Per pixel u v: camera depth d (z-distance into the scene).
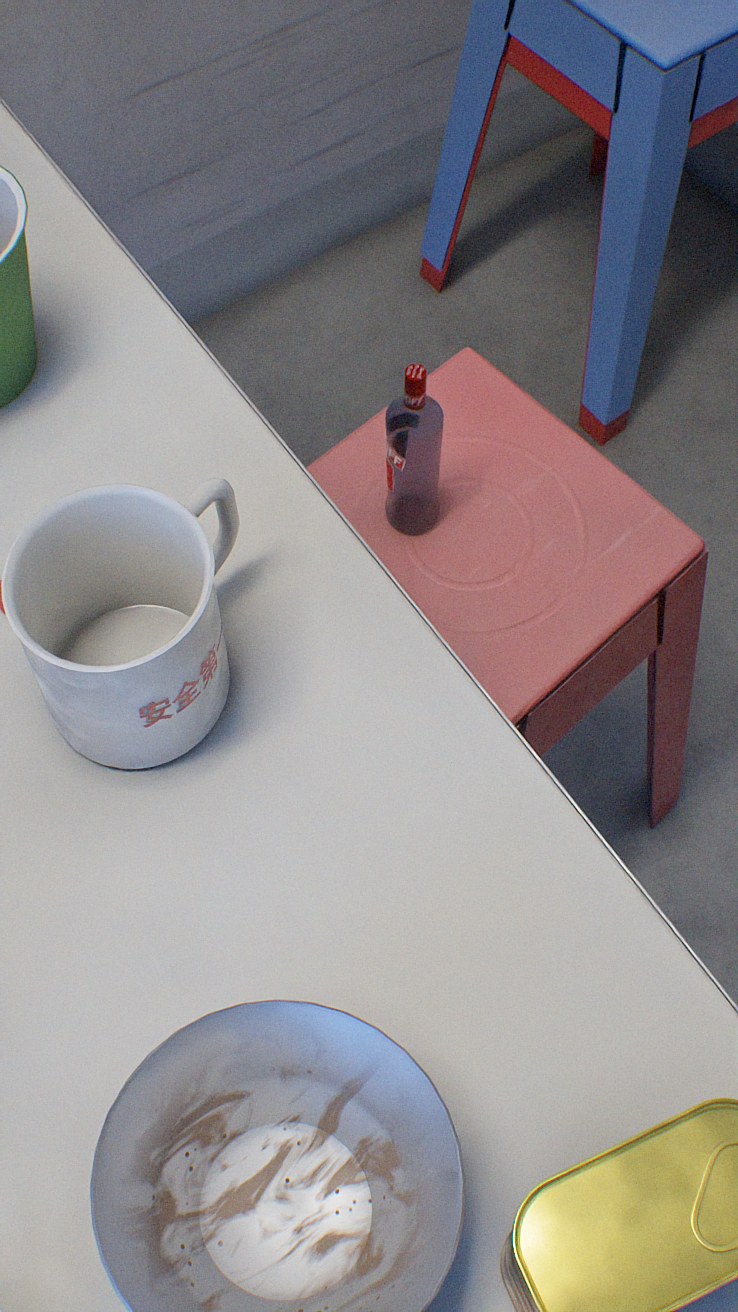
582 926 0.599
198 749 0.642
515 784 0.632
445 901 0.606
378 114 1.669
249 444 0.724
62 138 1.413
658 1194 0.468
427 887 0.609
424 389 0.930
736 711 1.482
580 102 1.383
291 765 0.637
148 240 1.597
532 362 1.713
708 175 1.854
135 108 1.441
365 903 0.606
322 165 1.678
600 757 1.458
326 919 0.603
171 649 0.565
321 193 1.715
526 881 0.610
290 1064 0.544
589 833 0.620
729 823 1.421
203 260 1.677
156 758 0.627
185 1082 0.531
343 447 1.087
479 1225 0.540
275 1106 0.553
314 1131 0.554
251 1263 0.530
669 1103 0.562
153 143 1.493
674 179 1.387
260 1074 0.546
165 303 0.774
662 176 1.371
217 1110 0.546
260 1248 0.533
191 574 0.630
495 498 1.063
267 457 0.720
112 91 1.406
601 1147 0.554
